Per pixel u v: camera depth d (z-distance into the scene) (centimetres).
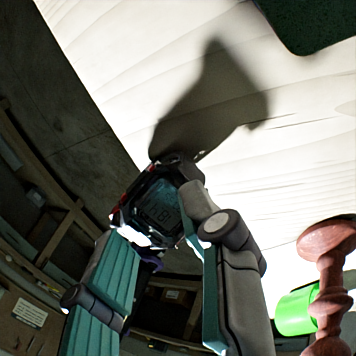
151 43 12.1
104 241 10.6
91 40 12.9
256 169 16.0
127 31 11.9
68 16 11.9
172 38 11.6
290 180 15.6
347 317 149.5
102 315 7.4
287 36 7.0
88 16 11.7
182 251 214.0
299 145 13.4
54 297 208.0
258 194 17.6
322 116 11.5
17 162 168.9
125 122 17.0
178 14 10.4
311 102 11.3
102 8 11.1
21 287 178.8
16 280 176.5
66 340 5.0
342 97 10.1
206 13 10.0
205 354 189.6
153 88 14.3
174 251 219.3
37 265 153.7
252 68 11.3
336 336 10.3
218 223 6.4
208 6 9.7
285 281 26.3
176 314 266.3
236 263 5.5
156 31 11.5
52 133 157.9
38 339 168.5
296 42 7.0
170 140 16.8
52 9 11.6
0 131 152.3
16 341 144.4
